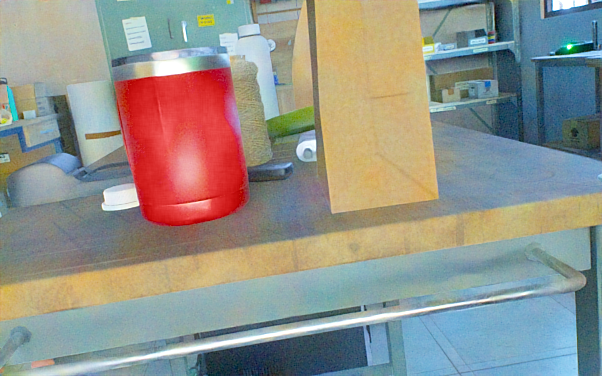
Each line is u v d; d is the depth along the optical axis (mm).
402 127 461
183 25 3877
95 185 704
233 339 374
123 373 1944
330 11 441
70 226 554
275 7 4437
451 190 492
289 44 4452
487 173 537
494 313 2009
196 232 469
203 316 447
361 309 1646
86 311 437
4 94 3323
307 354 1657
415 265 455
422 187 469
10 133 3108
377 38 456
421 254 454
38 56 4345
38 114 3615
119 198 602
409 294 460
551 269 467
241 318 450
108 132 4179
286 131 927
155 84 464
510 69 4461
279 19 4458
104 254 443
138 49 3934
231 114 503
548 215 429
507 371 1653
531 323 1907
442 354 1788
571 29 3576
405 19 447
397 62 454
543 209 428
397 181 468
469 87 4456
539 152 599
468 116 4760
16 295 403
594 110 3464
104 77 4421
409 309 382
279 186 607
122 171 746
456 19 4590
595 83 3334
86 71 4400
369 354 1685
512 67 4424
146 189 494
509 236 430
